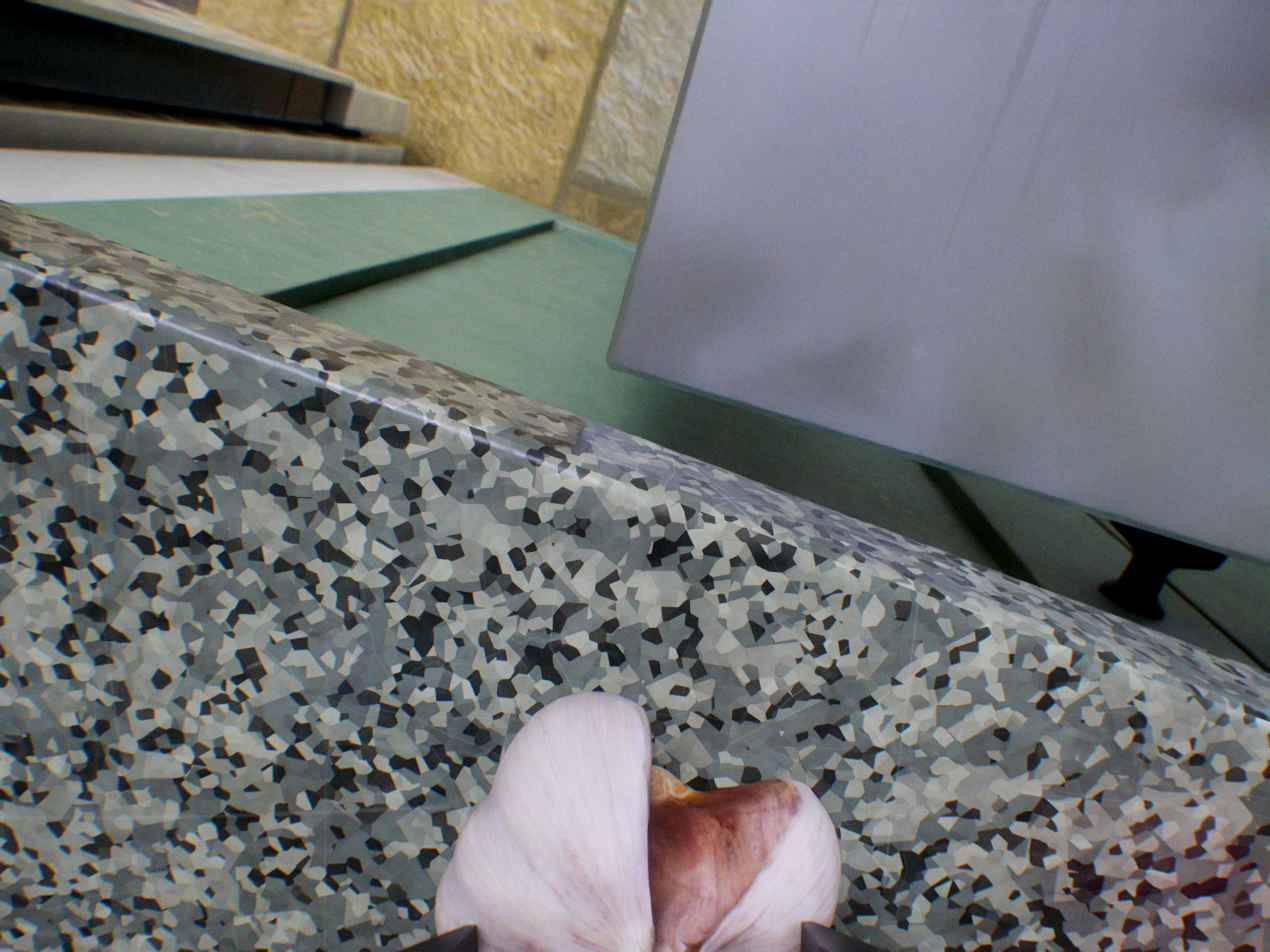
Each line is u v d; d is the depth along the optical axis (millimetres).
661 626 163
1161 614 320
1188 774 166
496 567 161
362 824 175
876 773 168
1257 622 370
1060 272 211
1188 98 201
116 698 170
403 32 980
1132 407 218
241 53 581
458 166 1012
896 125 204
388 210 543
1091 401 218
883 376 218
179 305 156
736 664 164
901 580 161
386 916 180
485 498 158
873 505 360
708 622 162
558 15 971
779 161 207
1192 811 168
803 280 213
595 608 162
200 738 172
